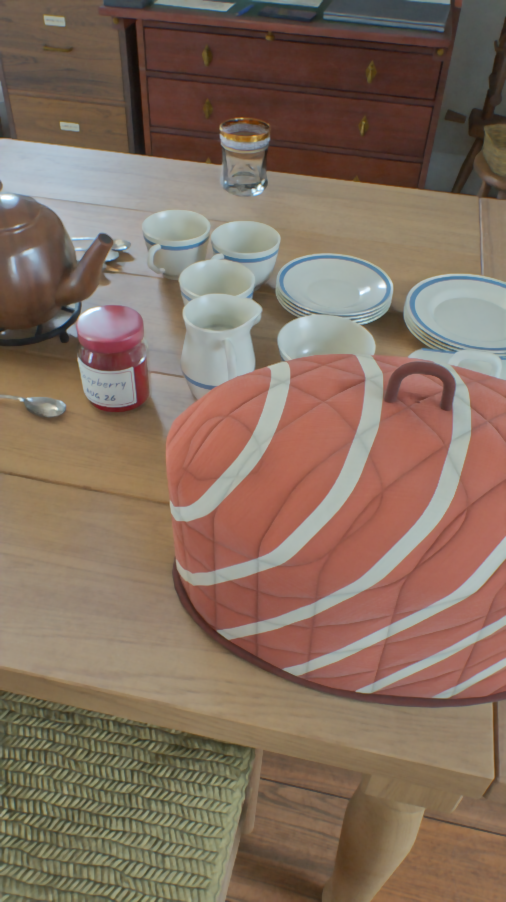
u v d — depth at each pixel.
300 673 0.528
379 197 1.144
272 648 0.522
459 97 2.717
